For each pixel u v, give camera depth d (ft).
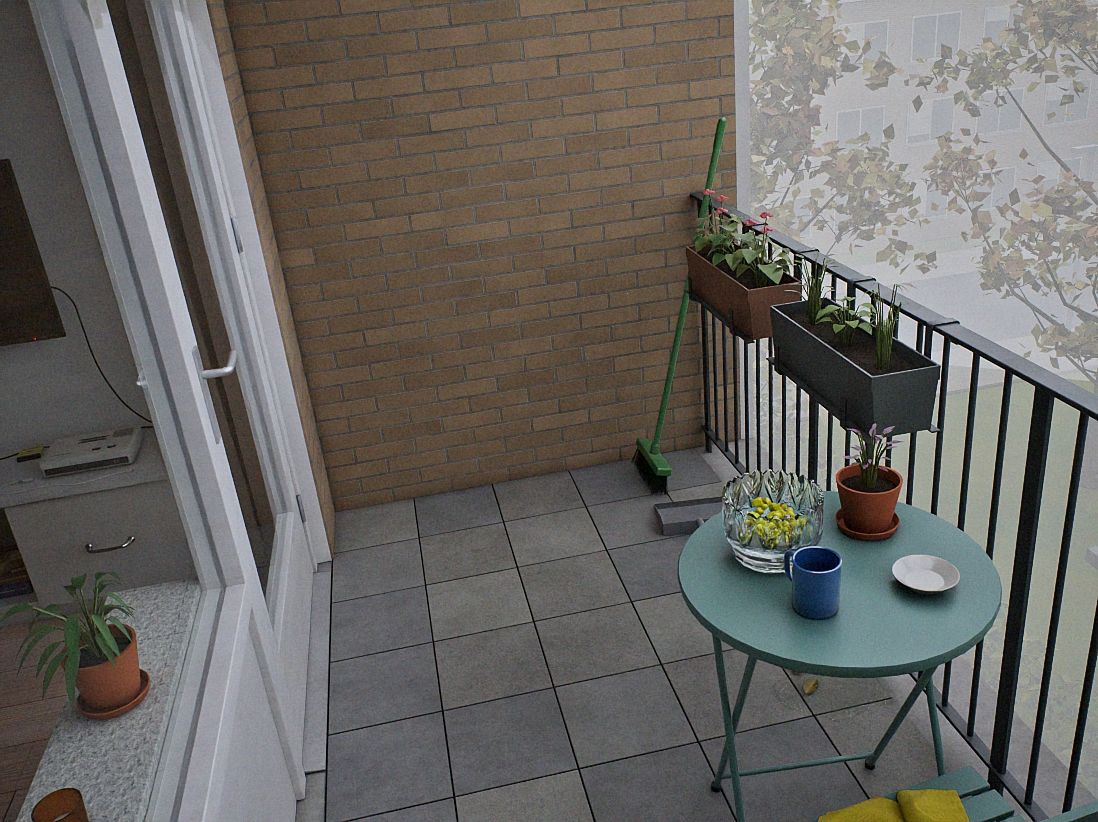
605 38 10.053
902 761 7.154
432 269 10.641
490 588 9.760
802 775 7.124
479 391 11.320
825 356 6.778
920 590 5.169
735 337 10.433
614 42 10.086
